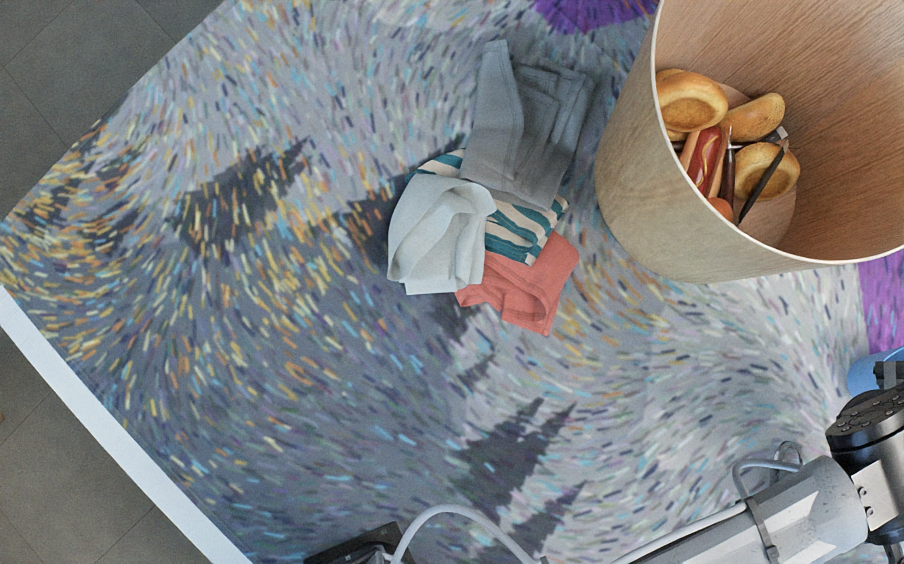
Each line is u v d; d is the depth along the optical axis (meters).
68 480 1.578
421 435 0.852
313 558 0.831
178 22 1.680
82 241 0.862
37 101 1.655
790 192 0.876
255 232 0.868
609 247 0.878
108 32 1.674
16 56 1.664
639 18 0.905
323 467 0.846
